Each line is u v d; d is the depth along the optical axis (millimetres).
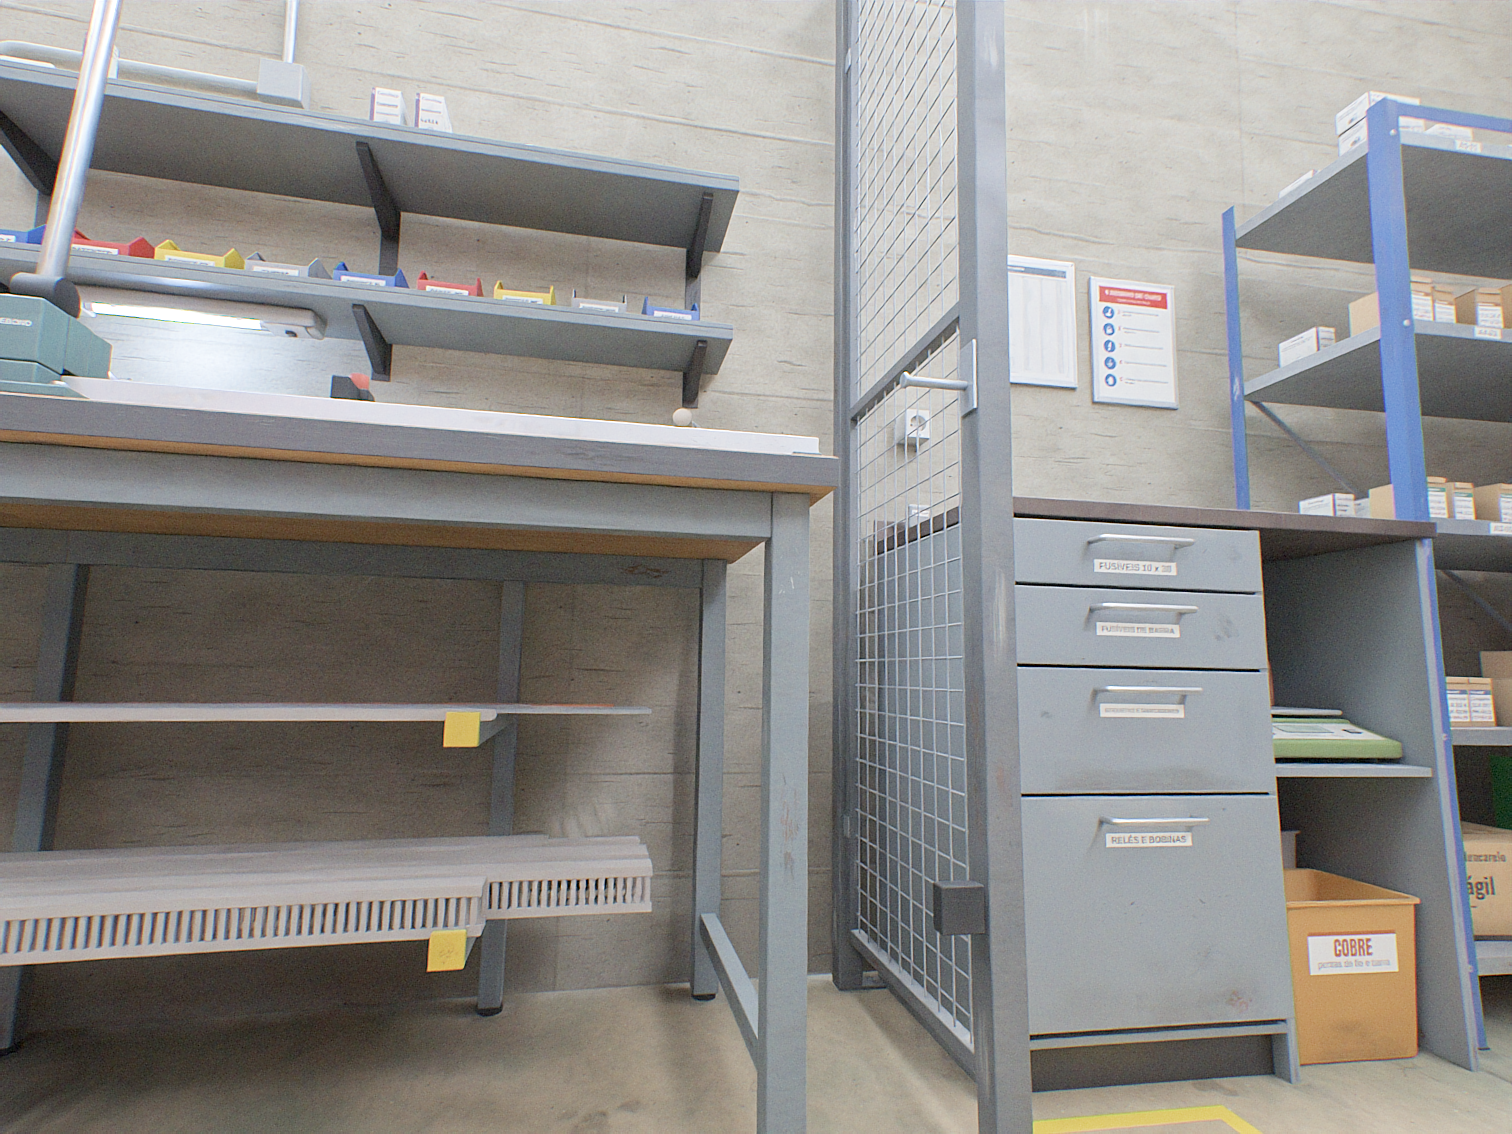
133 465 862
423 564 1497
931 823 1400
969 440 1103
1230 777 1272
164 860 1103
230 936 910
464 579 1529
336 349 1594
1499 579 2110
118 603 1465
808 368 1794
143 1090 1179
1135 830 1228
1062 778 1214
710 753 1553
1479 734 1479
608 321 1507
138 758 1443
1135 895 1215
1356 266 2141
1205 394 2000
